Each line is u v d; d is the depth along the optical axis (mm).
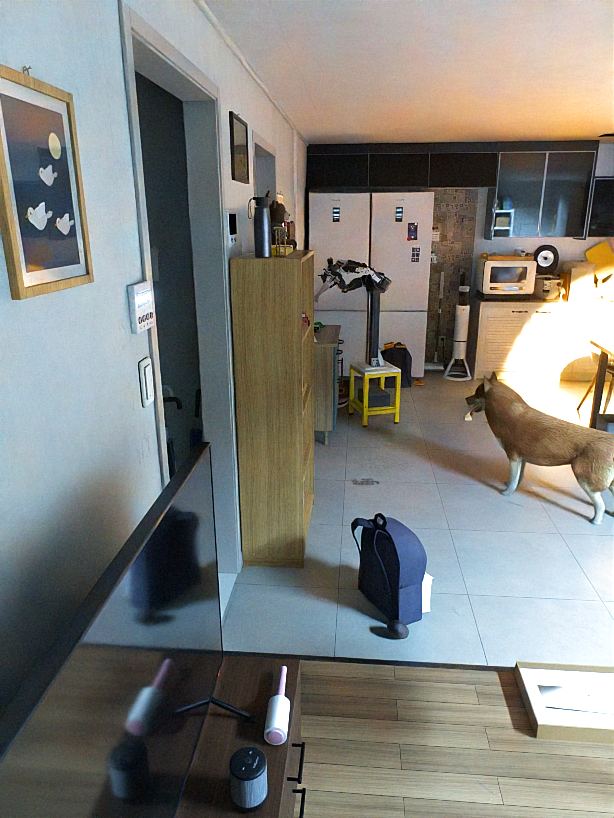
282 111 3962
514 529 3289
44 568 1081
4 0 922
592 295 6294
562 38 2420
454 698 2139
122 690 903
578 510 3498
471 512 3480
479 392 3678
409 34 2358
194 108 2246
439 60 2755
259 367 2624
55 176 1069
